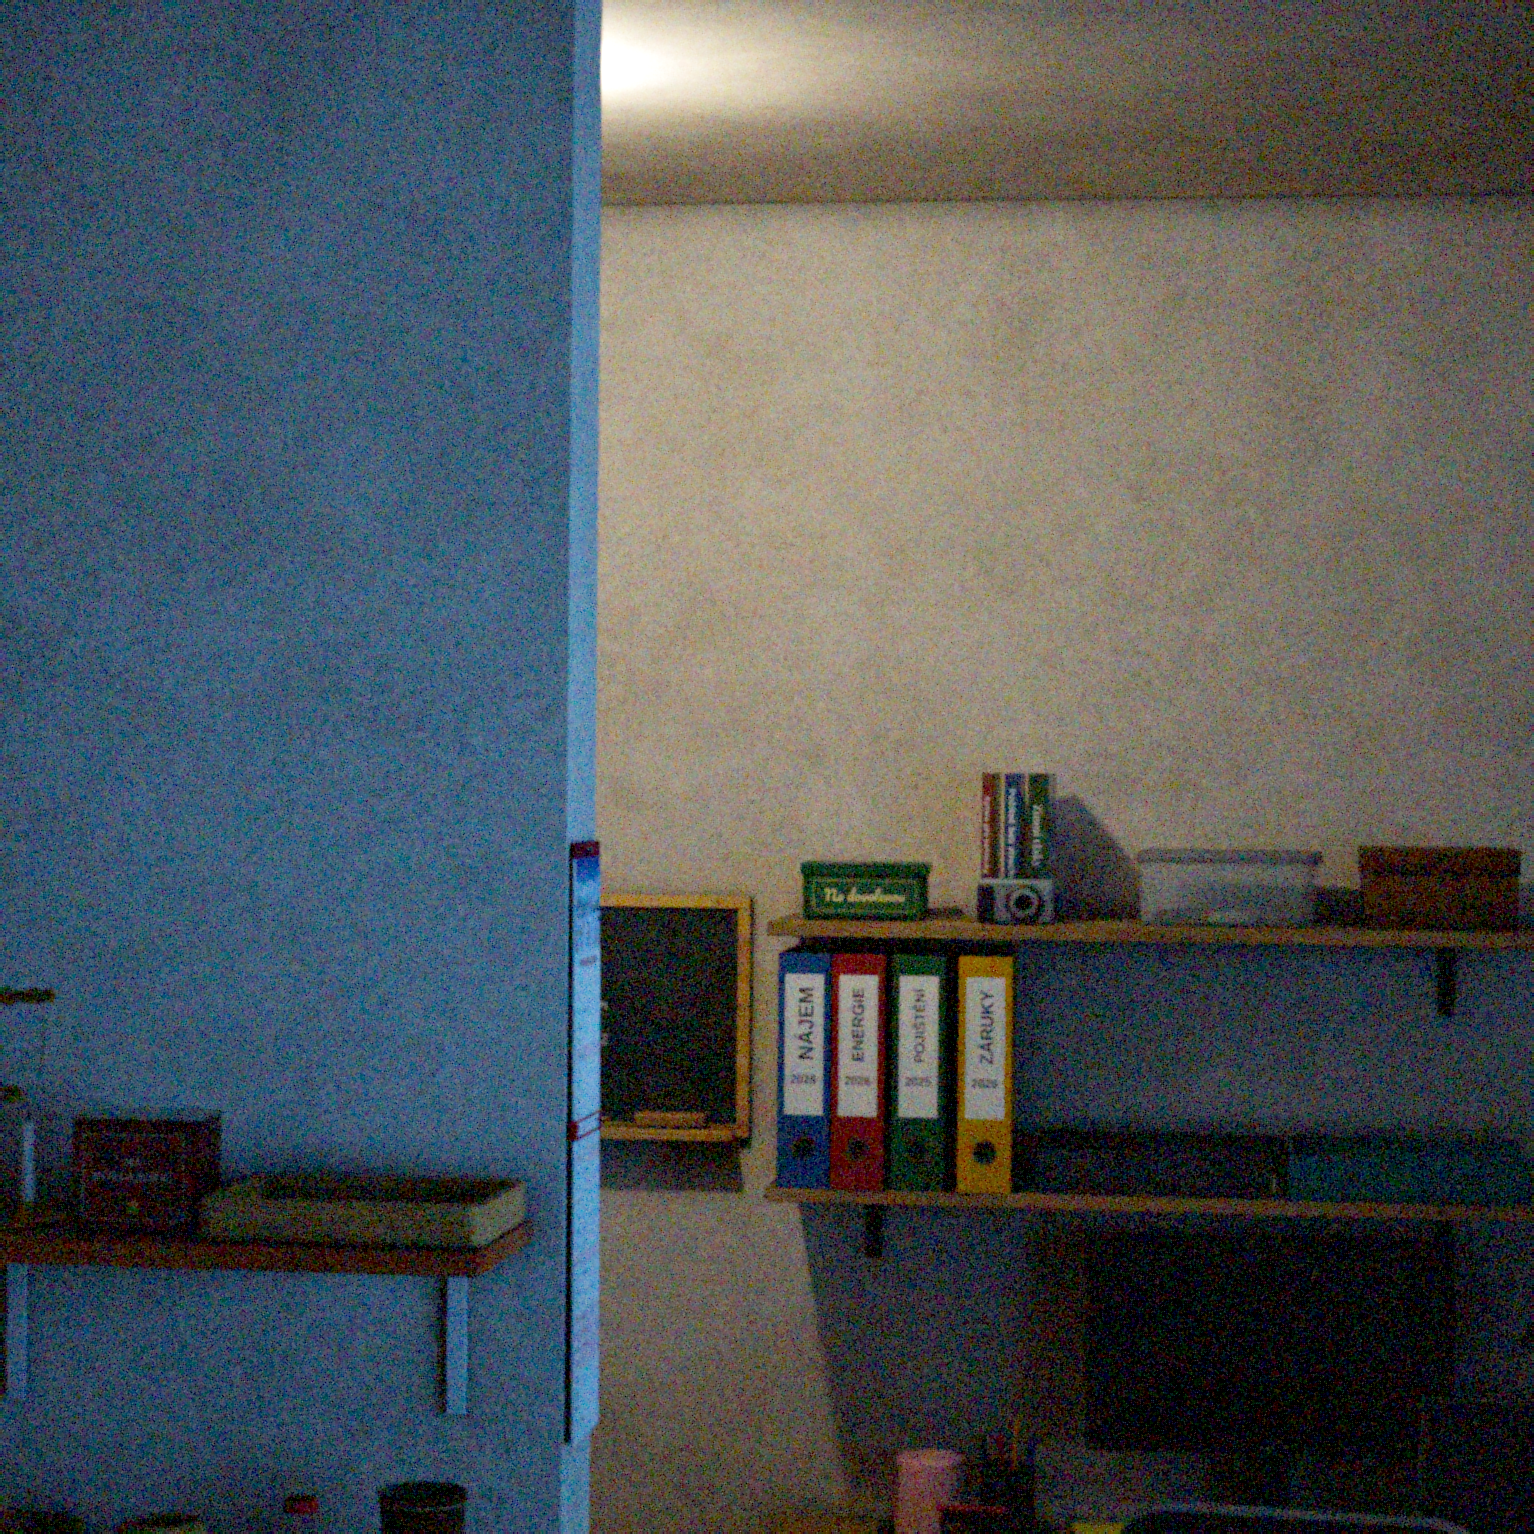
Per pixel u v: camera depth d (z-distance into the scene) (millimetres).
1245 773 5176
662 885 5295
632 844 5301
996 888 4973
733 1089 5269
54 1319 2984
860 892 5042
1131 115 4505
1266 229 5169
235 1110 2961
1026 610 5219
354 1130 2948
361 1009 2946
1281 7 3841
